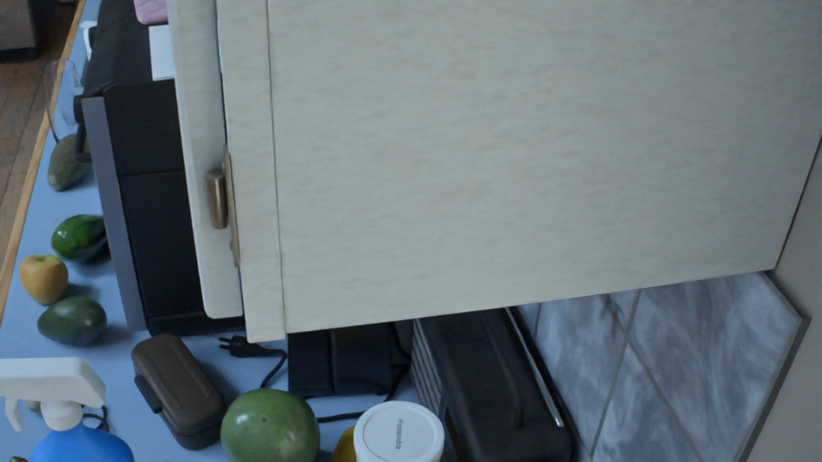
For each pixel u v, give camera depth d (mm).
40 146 1440
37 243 1211
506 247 416
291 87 340
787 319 455
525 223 410
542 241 419
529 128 378
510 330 886
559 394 831
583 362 758
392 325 1085
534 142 383
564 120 380
